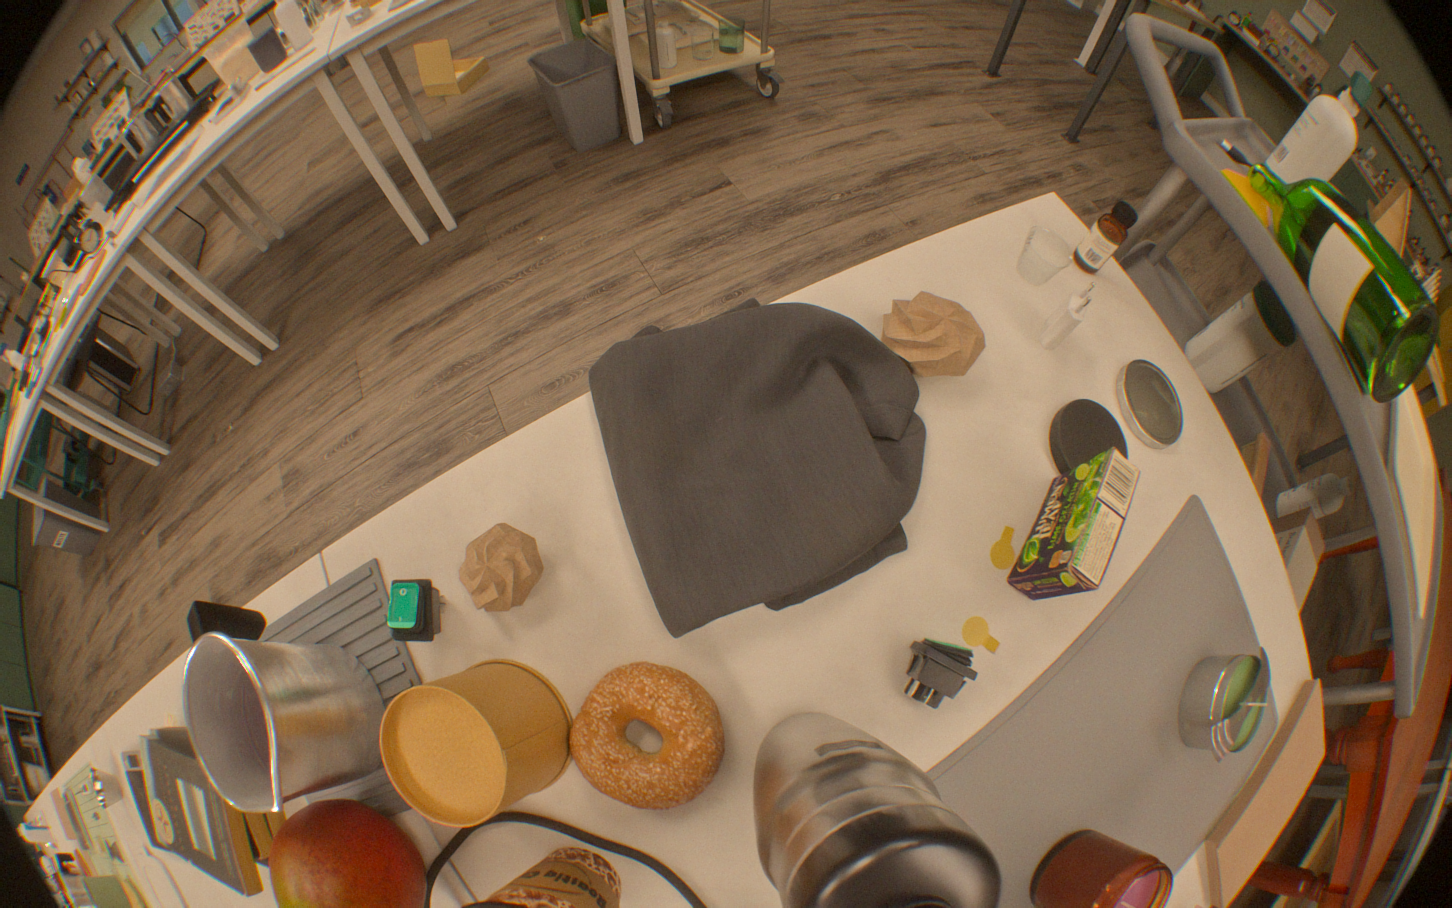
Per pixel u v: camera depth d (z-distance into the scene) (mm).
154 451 1105
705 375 303
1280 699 238
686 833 246
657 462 286
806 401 309
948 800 247
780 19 1759
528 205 1343
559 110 1262
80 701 678
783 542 279
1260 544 290
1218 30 873
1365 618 836
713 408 305
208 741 153
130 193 575
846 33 1724
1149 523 301
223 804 169
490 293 1240
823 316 299
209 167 611
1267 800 186
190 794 163
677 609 263
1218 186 249
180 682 247
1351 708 709
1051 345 339
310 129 1670
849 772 149
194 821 153
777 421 314
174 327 1232
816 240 1285
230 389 1174
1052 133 1539
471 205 1357
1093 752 249
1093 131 1586
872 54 1658
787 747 197
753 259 1262
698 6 1491
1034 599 284
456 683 207
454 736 194
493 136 1476
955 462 317
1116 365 343
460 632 282
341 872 148
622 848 237
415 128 1542
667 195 1341
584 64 1312
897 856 93
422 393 1149
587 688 274
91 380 1257
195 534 1013
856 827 109
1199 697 233
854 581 294
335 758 195
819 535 281
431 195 1169
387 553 297
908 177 1382
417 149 1487
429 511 306
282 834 151
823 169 1382
